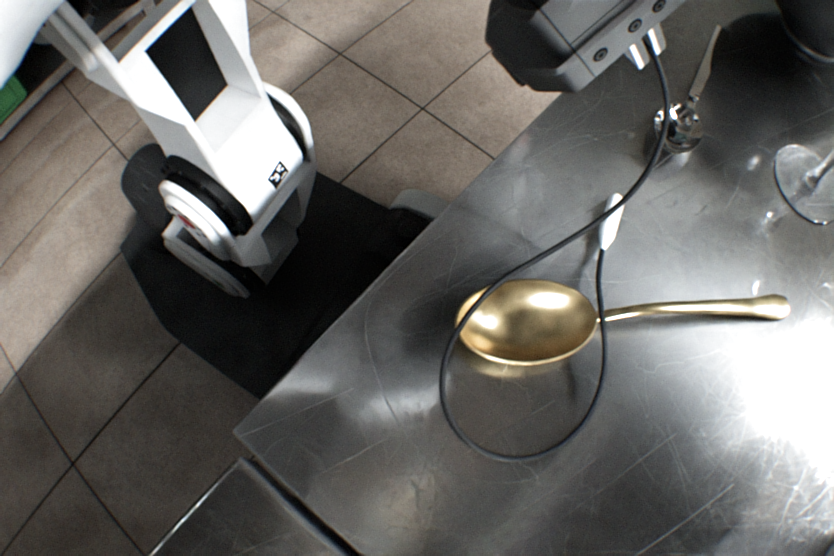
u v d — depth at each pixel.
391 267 0.371
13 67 0.154
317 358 0.348
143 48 0.447
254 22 1.619
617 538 0.307
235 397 1.201
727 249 0.379
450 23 1.612
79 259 1.317
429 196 1.164
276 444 0.327
